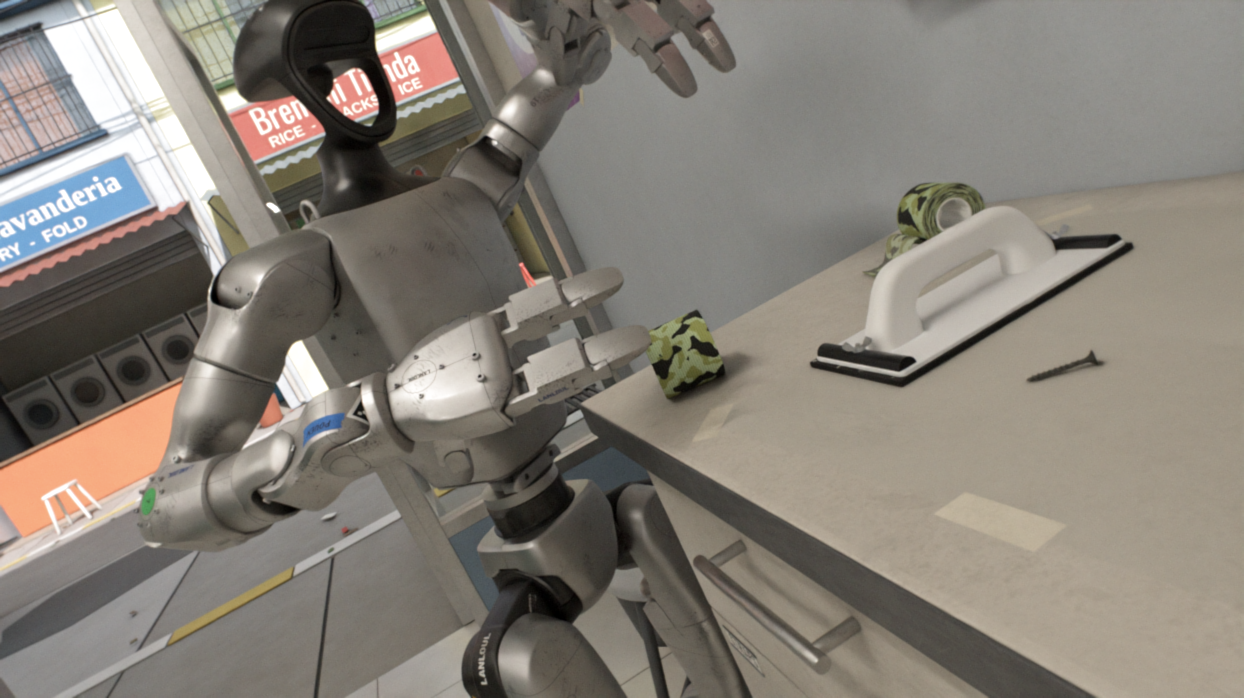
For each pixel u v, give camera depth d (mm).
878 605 286
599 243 1884
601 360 458
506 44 1787
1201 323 339
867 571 281
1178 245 429
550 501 748
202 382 560
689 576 837
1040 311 428
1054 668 206
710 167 1176
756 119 998
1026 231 473
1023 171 660
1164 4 493
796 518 337
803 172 960
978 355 410
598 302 499
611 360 457
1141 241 458
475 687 692
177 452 564
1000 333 424
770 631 419
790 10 833
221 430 569
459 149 786
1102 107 567
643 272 1693
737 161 1094
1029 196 667
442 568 2175
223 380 562
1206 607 201
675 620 858
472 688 702
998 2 602
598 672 694
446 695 1922
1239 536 218
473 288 673
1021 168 660
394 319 624
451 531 2063
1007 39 611
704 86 1075
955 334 433
